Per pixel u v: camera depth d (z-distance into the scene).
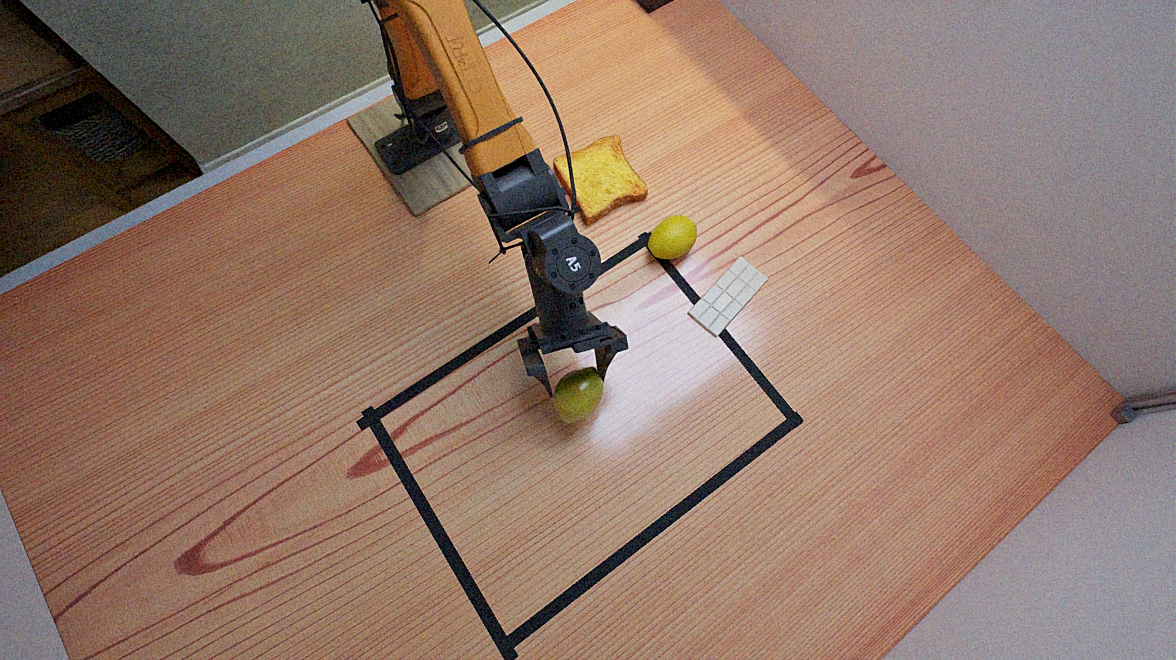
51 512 0.655
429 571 0.653
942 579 0.674
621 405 0.726
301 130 0.844
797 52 0.884
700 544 0.675
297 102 1.494
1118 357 0.732
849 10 0.767
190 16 1.176
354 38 1.444
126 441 0.685
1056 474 0.722
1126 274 0.664
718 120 0.880
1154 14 0.512
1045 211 0.701
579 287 0.488
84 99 1.575
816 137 0.878
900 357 0.765
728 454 0.712
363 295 0.759
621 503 0.687
